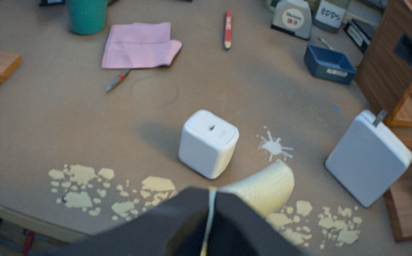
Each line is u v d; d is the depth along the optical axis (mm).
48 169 267
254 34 521
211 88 389
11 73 356
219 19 543
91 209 247
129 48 409
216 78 406
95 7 409
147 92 366
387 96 384
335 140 357
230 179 294
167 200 103
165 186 275
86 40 433
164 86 378
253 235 85
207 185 285
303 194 292
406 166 226
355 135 270
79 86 356
